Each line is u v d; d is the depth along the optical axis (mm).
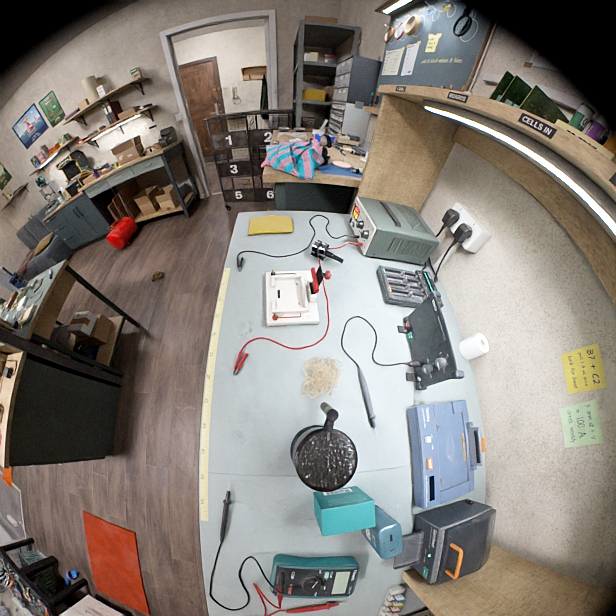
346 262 448
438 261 436
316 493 283
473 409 325
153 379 1165
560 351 138
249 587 232
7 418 342
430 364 296
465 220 277
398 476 294
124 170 1006
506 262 226
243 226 504
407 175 341
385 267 412
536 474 160
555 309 139
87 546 741
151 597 671
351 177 431
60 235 1422
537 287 168
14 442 360
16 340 396
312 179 444
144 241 1678
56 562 600
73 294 1503
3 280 744
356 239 482
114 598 603
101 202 1365
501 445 262
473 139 137
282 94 780
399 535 196
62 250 1588
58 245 1490
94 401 901
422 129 198
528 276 182
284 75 580
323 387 342
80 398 794
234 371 353
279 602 176
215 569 243
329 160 493
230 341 379
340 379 353
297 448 225
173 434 1056
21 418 417
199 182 1716
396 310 401
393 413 330
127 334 1283
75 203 1130
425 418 291
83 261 1705
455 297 407
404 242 386
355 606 209
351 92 364
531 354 203
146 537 837
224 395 346
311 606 212
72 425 718
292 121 970
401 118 190
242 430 326
